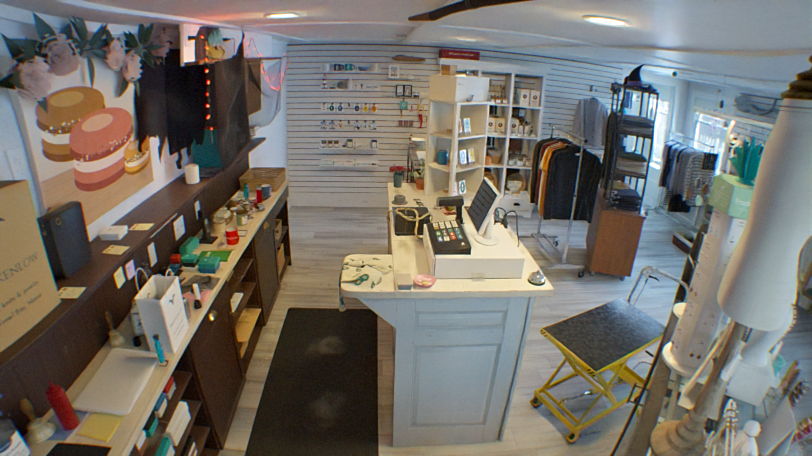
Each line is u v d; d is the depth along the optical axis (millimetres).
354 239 5011
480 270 1951
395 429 2243
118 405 1247
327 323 3426
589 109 5666
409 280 1870
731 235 863
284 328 3322
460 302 1956
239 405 2494
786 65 1501
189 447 1678
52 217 1130
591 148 5971
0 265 849
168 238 2283
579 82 5584
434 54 5352
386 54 5313
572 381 2840
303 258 4496
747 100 4367
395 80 5464
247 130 2571
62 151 1255
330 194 5959
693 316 977
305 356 3020
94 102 1427
